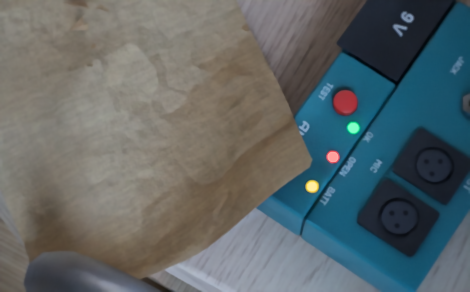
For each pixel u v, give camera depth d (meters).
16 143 0.590
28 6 0.604
